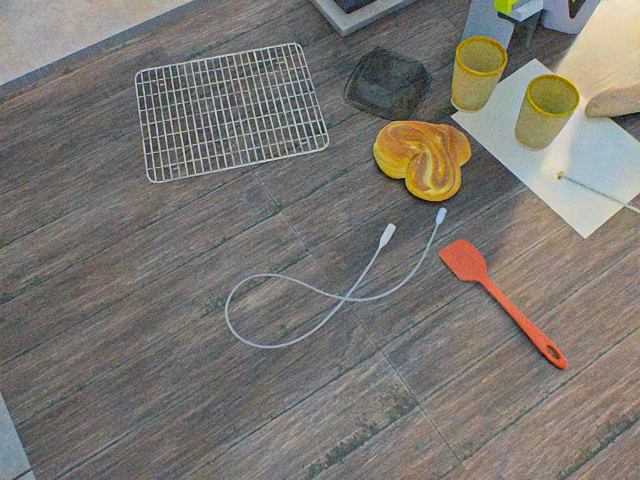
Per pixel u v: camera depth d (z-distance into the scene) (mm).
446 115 1050
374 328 874
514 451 798
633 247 935
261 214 960
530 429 811
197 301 892
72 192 977
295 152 992
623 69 1098
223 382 838
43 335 868
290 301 893
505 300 887
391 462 791
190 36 1132
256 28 1142
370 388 835
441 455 795
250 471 786
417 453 797
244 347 861
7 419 1497
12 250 930
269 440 803
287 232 945
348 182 987
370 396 830
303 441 803
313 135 1008
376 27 1144
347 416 818
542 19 1142
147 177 972
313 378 841
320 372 845
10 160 1005
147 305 889
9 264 919
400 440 804
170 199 972
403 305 891
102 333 870
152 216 957
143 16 2123
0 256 925
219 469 787
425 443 802
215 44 1123
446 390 834
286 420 815
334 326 876
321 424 813
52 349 859
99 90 1073
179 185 984
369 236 942
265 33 1136
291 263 921
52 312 884
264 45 1123
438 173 950
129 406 823
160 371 845
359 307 889
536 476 784
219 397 829
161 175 992
